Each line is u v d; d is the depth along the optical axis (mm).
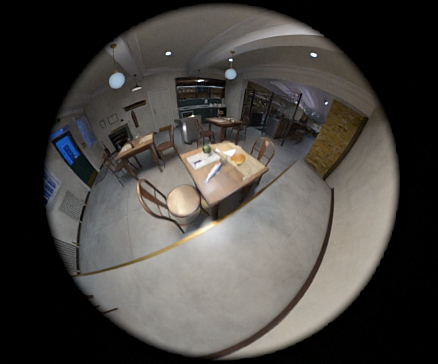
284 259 566
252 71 1962
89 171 1124
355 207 356
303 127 4297
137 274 360
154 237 923
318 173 2181
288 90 2491
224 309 289
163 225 1060
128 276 305
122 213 1019
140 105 2118
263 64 1403
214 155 910
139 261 453
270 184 1188
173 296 323
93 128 1089
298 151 3074
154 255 538
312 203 985
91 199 936
